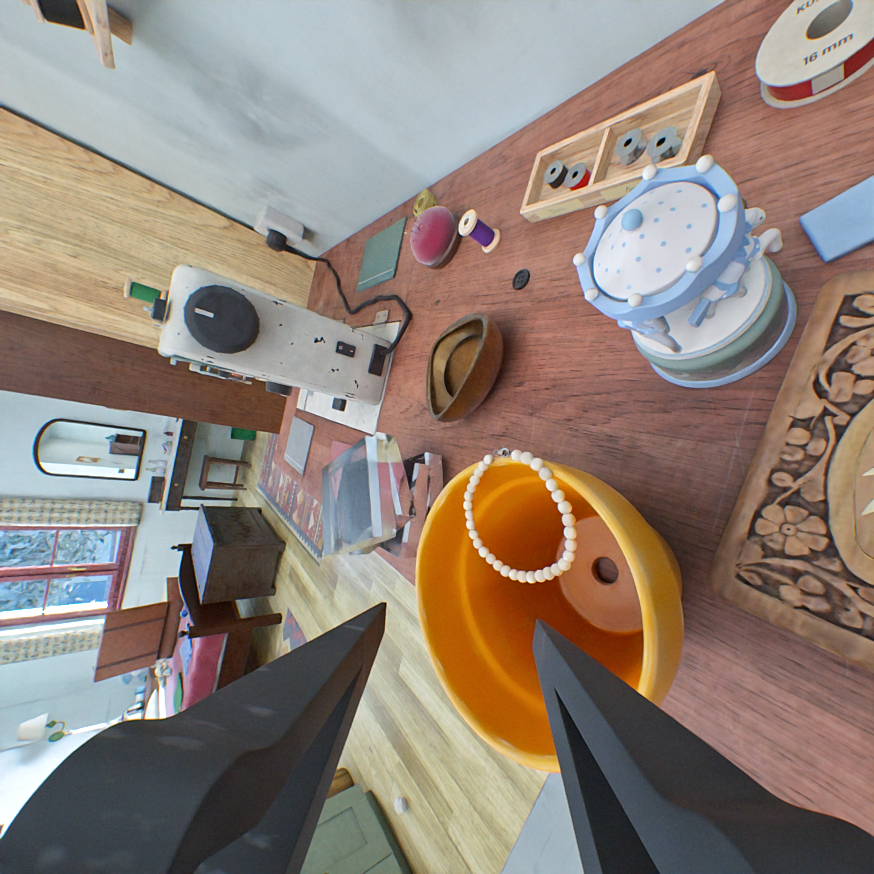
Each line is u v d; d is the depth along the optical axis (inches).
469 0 12.08
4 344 41.85
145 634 115.99
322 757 3.01
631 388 10.63
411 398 19.42
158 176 28.55
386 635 67.10
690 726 8.46
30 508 131.32
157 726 1.99
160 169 27.43
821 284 7.85
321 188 24.95
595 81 13.69
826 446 5.73
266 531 120.38
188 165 25.97
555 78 13.93
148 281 29.65
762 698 7.62
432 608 8.90
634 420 10.43
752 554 6.19
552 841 12.77
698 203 5.77
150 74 18.45
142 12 15.24
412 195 23.31
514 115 15.90
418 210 20.53
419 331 19.78
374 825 56.69
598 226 7.18
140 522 154.15
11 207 24.64
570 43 12.63
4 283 25.08
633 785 2.27
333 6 13.27
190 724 2.19
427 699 56.50
